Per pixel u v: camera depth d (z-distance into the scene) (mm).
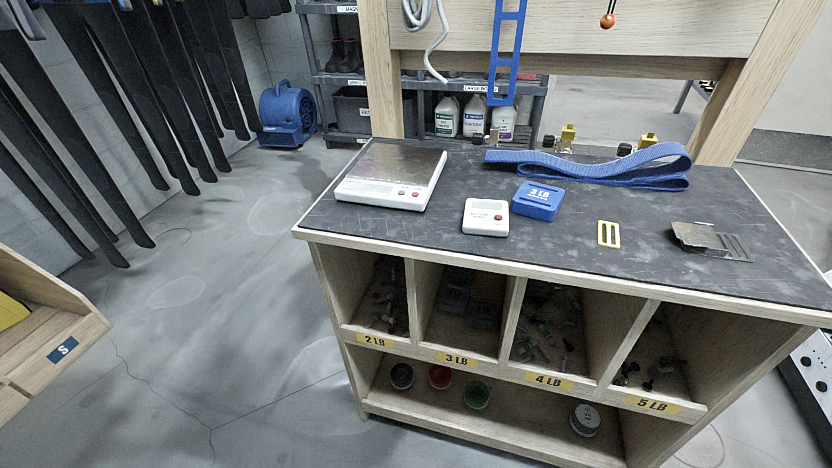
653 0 625
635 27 656
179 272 1673
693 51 654
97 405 1188
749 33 618
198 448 1073
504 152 718
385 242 564
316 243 638
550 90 2374
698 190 635
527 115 2529
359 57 2448
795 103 1984
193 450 1069
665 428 757
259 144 2756
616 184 657
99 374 1277
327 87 2817
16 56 1102
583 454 934
